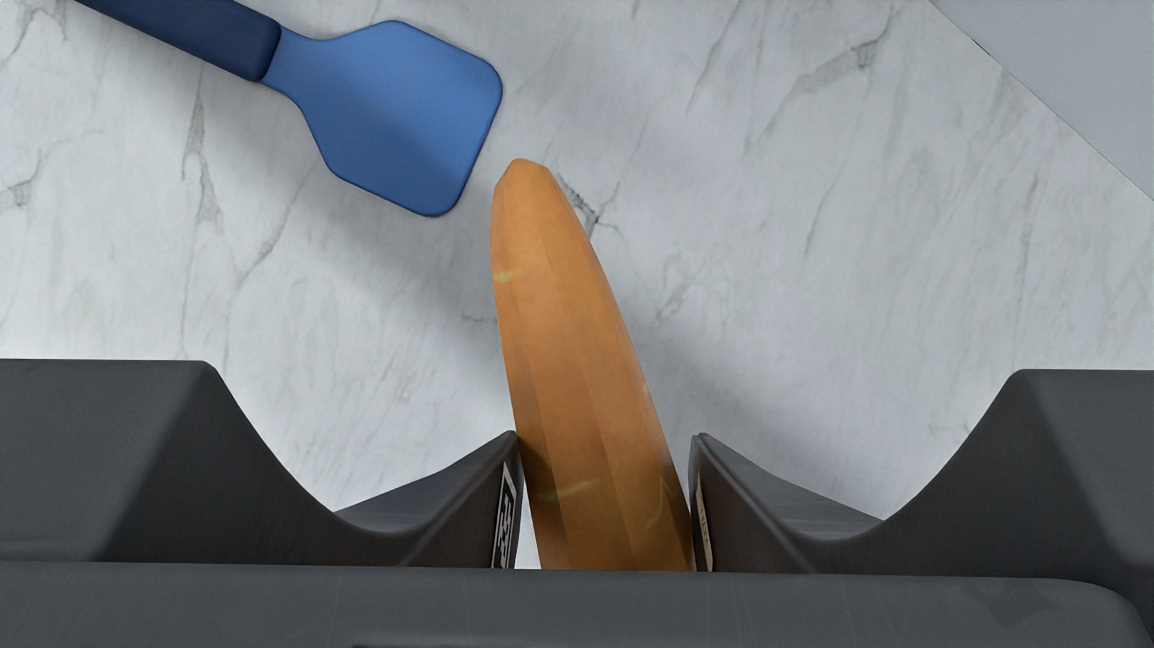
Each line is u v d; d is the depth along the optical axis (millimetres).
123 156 388
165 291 395
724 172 377
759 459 393
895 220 377
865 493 393
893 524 57
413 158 376
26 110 388
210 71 382
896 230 377
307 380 398
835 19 367
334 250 389
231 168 387
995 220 375
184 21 362
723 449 132
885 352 384
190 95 384
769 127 374
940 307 380
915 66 368
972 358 383
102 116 387
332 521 60
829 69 370
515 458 142
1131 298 376
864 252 379
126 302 397
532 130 379
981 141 371
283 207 388
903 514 55
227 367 399
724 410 391
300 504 54
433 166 376
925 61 368
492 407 395
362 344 394
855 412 388
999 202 374
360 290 391
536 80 376
